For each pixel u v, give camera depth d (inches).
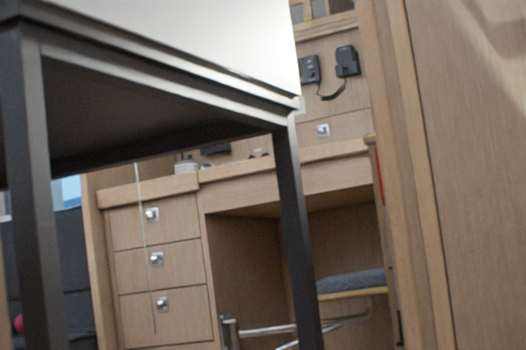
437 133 58.80
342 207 115.52
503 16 57.33
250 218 112.63
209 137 69.31
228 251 106.04
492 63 57.50
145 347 107.86
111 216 107.66
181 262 103.29
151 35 49.50
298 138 118.31
